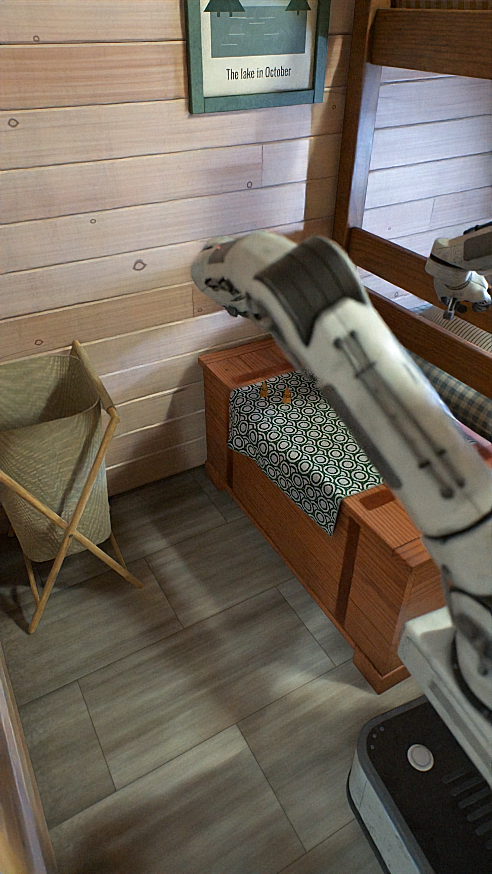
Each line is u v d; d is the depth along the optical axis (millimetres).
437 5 1458
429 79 1844
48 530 1563
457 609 633
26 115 1360
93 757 1386
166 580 1797
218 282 778
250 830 1268
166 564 1848
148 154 1540
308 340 604
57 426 1371
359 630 1504
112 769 1365
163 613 1702
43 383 1632
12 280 1534
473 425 1748
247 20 1479
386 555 1289
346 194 1818
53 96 1366
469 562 588
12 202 1438
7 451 1359
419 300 2353
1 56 1282
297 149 1739
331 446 1517
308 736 1424
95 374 1513
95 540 1669
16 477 1416
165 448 2108
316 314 591
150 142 1523
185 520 2002
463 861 1005
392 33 1521
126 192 1559
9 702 1316
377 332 596
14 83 1318
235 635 1644
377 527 1288
